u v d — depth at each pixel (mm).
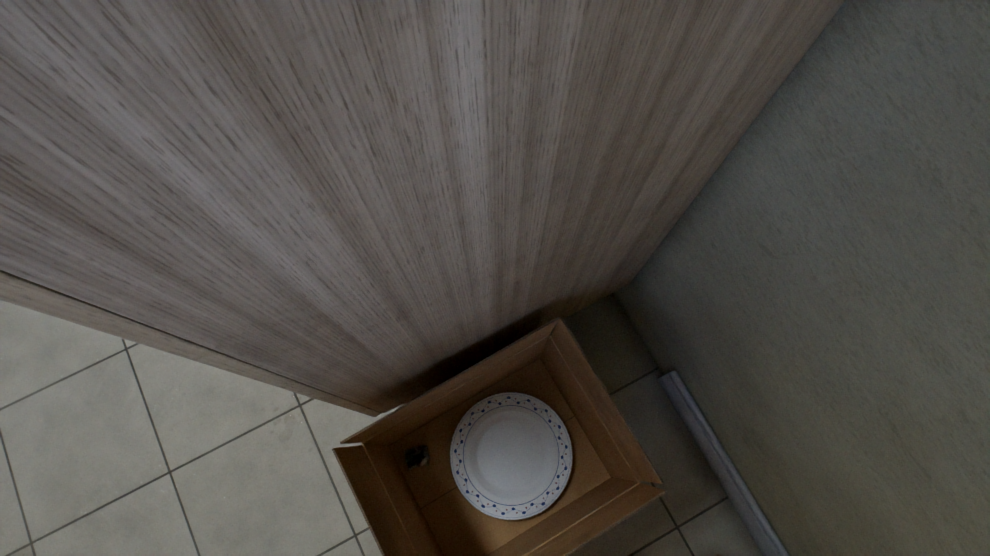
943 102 462
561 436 1338
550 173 514
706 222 883
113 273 330
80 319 358
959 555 701
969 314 531
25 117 217
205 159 284
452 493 1322
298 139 305
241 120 273
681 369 1269
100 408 1384
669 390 1355
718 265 910
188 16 214
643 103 479
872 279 622
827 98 565
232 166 299
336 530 1308
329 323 577
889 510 792
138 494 1330
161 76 231
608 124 482
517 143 432
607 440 1150
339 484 1336
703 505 1322
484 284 727
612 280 1160
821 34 538
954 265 522
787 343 832
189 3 209
